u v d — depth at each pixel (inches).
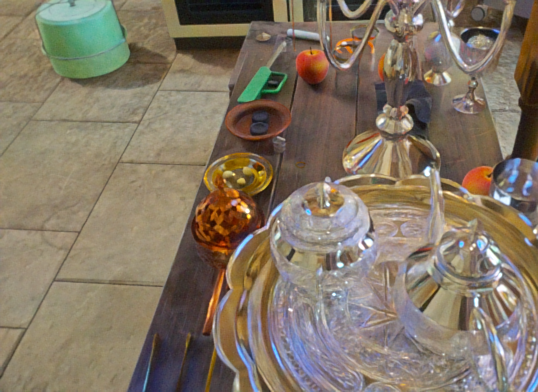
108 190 67.99
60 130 77.97
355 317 18.42
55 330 52.91
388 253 20.50
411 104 36.87
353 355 17.36
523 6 92.24
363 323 18.24
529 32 35.55
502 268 15.26
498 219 21.35
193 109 81.03
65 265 59.05
